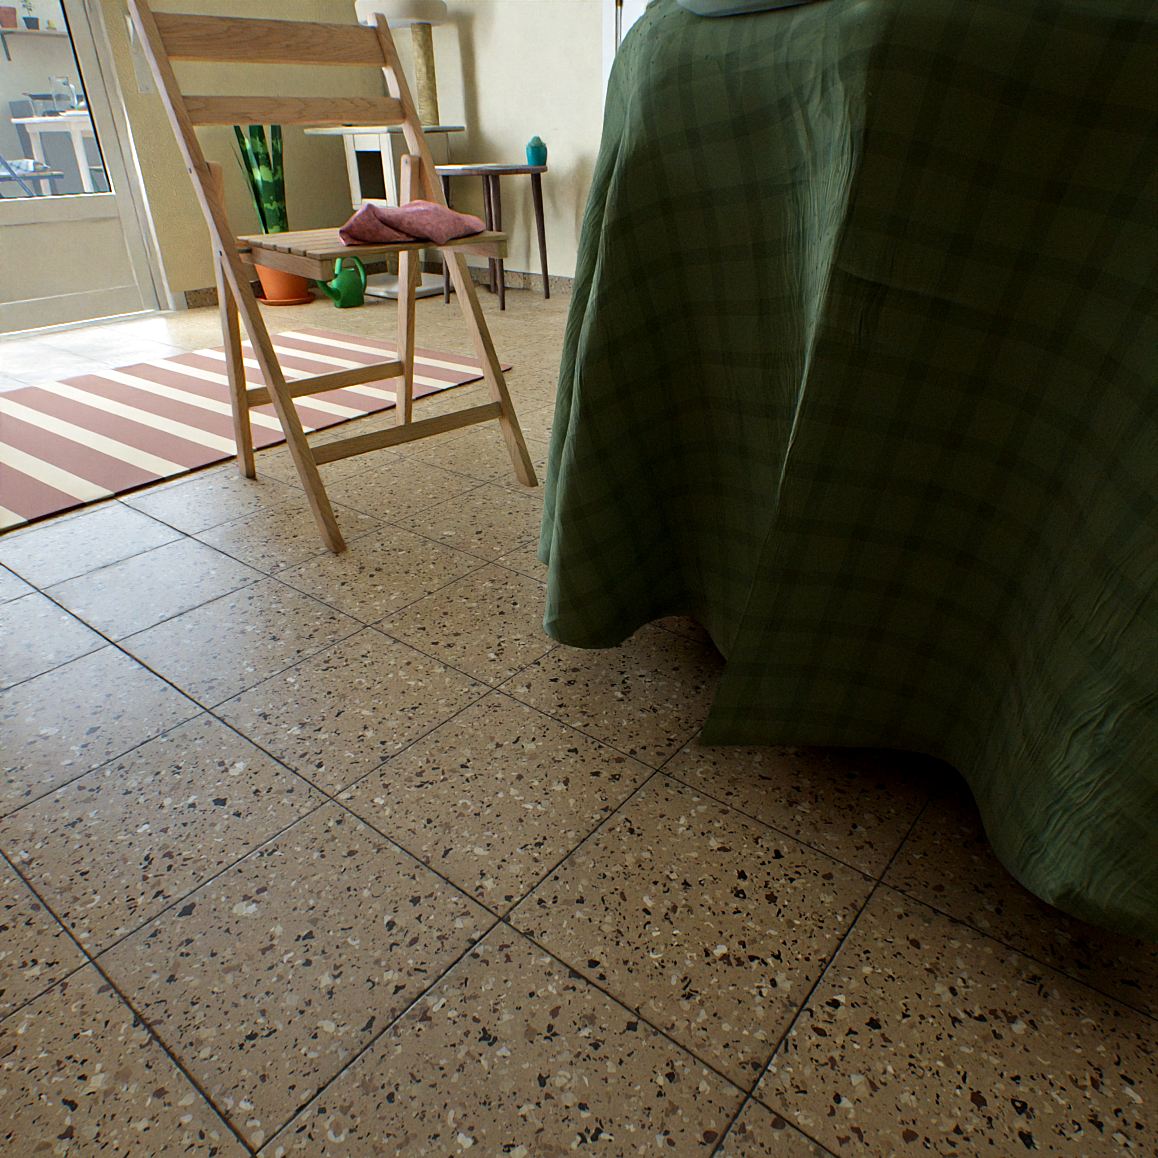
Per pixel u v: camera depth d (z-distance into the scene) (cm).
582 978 69.5
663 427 93.1
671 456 95.4
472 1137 58.7
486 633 117.4
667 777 90.9
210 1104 60.9
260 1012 67.3
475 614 122.1
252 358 260.7
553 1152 57.7
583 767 92.5
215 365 253.7
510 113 341.2
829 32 61.8
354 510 156.4
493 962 71.0
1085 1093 60.7
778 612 77.7
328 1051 64.3
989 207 62.6
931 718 82.6
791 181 70.3
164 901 77.2
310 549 142.0
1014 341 66.5
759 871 79.2
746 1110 60.0
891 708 83.6
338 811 87.1
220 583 131.7
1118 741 59.8
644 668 109.3
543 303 339.5
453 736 97.6
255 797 89.1
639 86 77.3
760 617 77.3
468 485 166.5
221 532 148.6
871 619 80.5
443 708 102.3
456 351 267.9
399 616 121.9
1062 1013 66.2
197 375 243.4
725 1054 63.7
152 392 227.9
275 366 137.2
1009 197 61.9
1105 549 60.2
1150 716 58.3
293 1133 59.1
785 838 82.8
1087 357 62.3
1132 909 59.9
